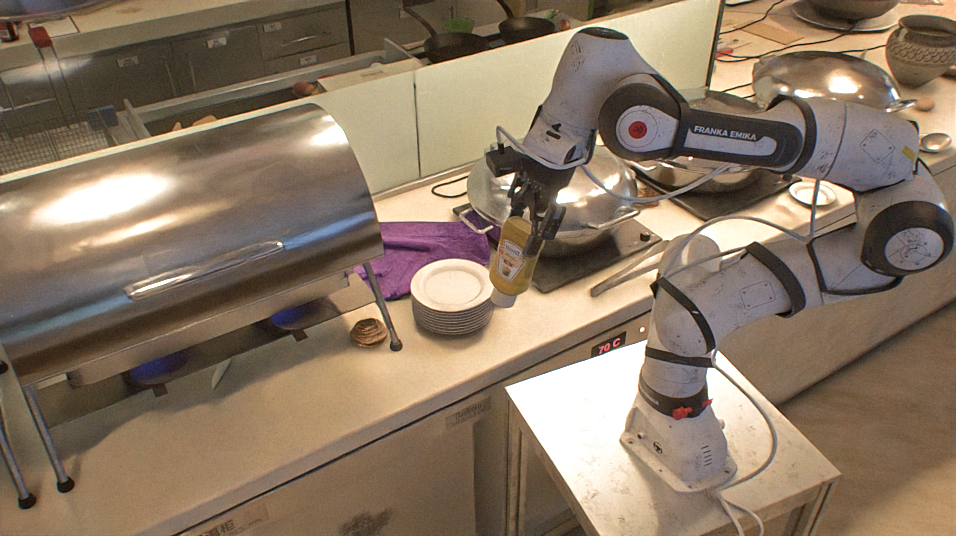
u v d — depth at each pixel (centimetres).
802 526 146.0
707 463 134.9
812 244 115.4
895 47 249.7
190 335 135.9
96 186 124.8
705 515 131.6
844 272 112.3
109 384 142.4
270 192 131.8
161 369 135.9
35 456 139.1
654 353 132.1
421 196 207.7
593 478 138.0
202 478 134.8
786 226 194.1
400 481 159.9
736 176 199.2
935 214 99.8
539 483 196.2
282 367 156.4
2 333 114.0
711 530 129.3
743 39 294.5
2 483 134.5
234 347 149.9
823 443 245.1
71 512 129.6
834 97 215.7
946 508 225.4
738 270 118.1
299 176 134.4
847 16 297.8
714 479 136.3
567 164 109.4
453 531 181.3
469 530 185.0
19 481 129.6
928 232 99.6
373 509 159.8
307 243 134.5
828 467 139.2
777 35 296.2
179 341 135.3
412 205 204.2
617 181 180.1
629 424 143.4
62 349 118.7
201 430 143.5
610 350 176.6
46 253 117.2
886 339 281.9
